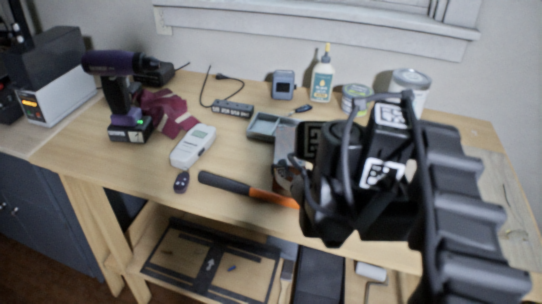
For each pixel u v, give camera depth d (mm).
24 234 1313
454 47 844
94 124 903
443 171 216
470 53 847
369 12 879
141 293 1217
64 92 984
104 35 1279
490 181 682
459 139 248
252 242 1142
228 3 982
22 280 1342
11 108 969
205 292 1022
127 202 1424
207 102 984
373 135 238
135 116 796
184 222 1220
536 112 854
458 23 801
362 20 873
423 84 785
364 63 985
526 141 916
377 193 261
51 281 1344
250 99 993
